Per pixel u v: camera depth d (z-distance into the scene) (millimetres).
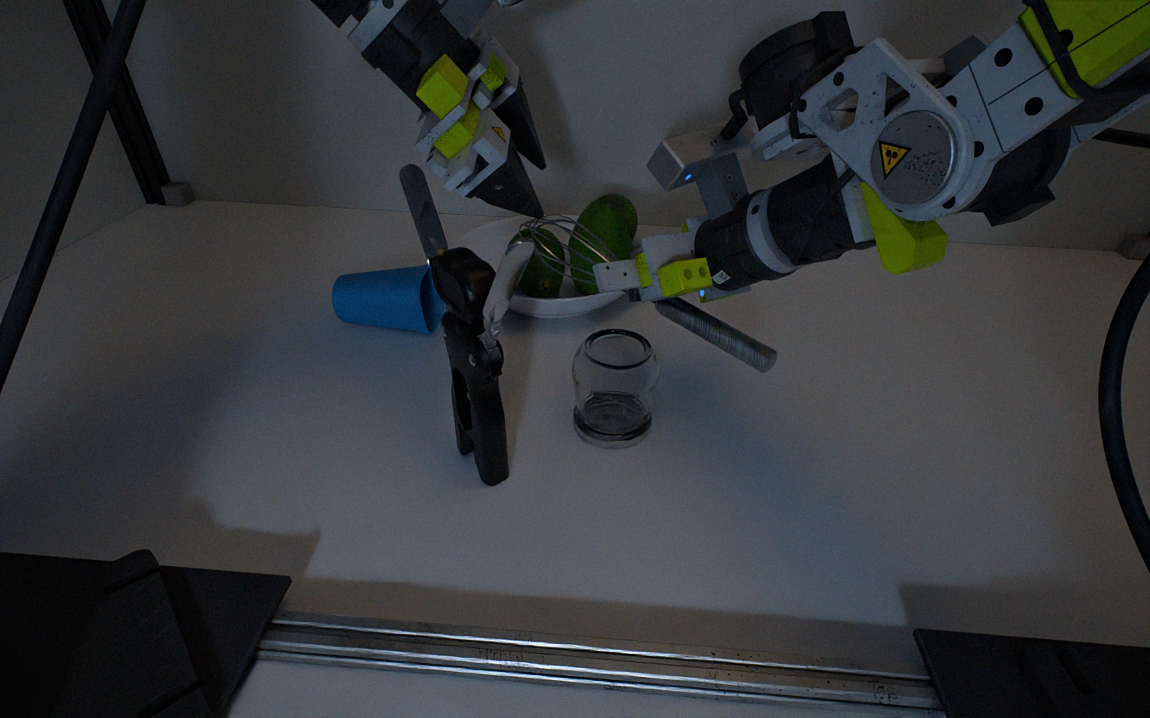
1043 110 226
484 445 417
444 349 590
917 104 263
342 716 310
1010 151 244
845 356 601
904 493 450
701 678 311
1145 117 741
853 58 285
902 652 347
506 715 312
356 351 583
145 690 283
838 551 404
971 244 847
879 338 631
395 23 351
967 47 304
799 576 387
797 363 588
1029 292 730
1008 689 305
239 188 885
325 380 543
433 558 390
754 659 320
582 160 824
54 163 732
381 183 865
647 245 407
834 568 393
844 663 320
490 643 326
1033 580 390
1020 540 417
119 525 404
